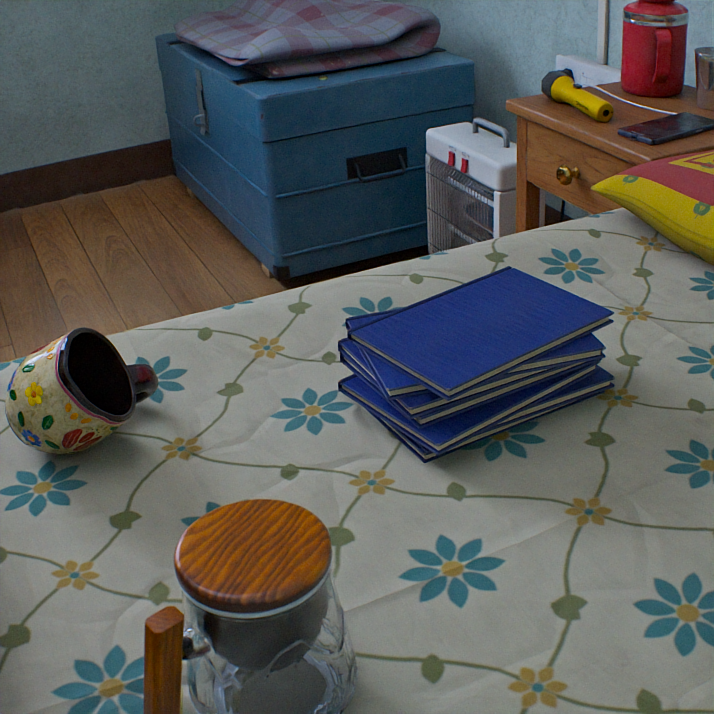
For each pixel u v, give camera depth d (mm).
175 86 2639
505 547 686
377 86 2093
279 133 2043
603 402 842
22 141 2778
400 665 596
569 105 1598
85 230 2663
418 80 2128
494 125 1941
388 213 2247
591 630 610
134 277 2360
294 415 854
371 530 712
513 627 618
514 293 872
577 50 2024
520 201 1716
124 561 696
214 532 532
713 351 906
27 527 735
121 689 588
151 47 2824
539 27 2126
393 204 2242
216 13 2603
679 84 1618
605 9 1889
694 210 1038
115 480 784
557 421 821
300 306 1014
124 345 958
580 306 842
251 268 2361
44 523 738
